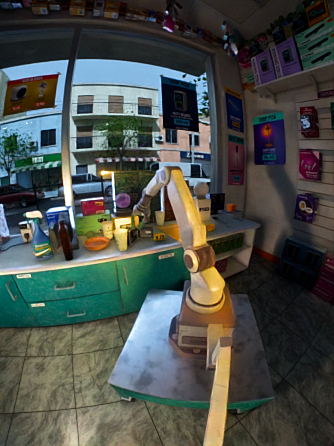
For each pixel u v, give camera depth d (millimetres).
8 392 279
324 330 561
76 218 1029
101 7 550
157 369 378
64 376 479
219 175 1670
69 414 295
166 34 934
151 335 523
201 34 949
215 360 234
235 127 1522
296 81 752
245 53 1037
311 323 662
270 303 972
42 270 640
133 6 628
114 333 833
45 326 771
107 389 464
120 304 885
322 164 881
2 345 507
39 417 238
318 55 444
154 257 889
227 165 1608
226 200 1725
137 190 1200
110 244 918
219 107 1449
